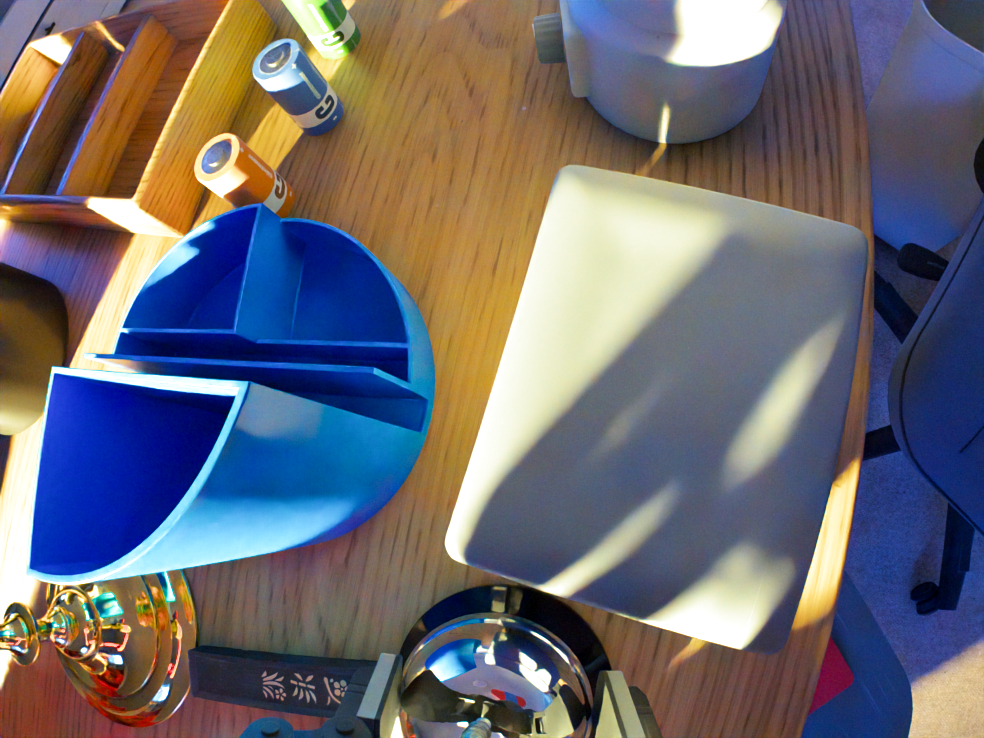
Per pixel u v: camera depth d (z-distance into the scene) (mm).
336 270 240
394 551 214
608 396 139
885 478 774
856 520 775
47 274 314
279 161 274
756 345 131
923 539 731
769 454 124
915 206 699
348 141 265
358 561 217
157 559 114
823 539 173
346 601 215
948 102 499
